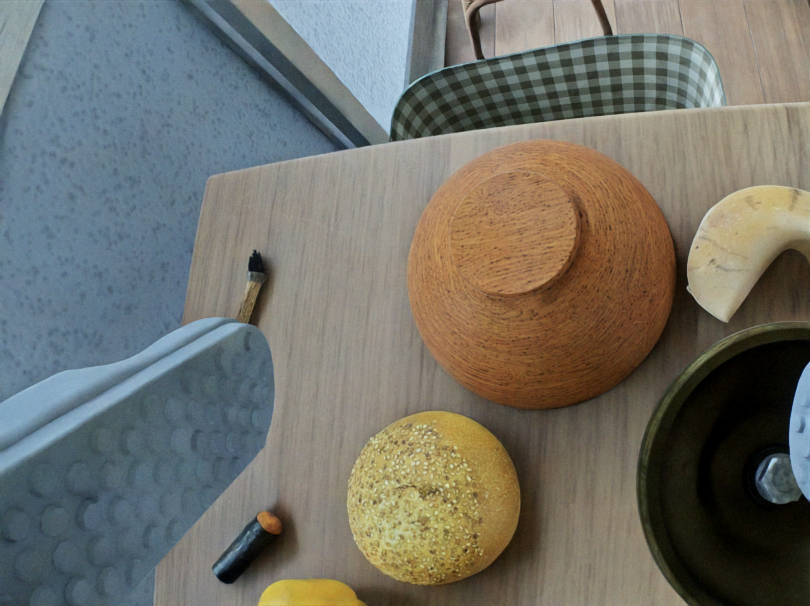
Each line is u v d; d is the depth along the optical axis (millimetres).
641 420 213
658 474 111
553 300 192
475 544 202
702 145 226
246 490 282
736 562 114
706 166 223
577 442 222
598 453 217
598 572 206
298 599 201
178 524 63
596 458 217
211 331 78
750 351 117
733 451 125
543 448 227
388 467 216
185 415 66
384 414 260
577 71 648
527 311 195
